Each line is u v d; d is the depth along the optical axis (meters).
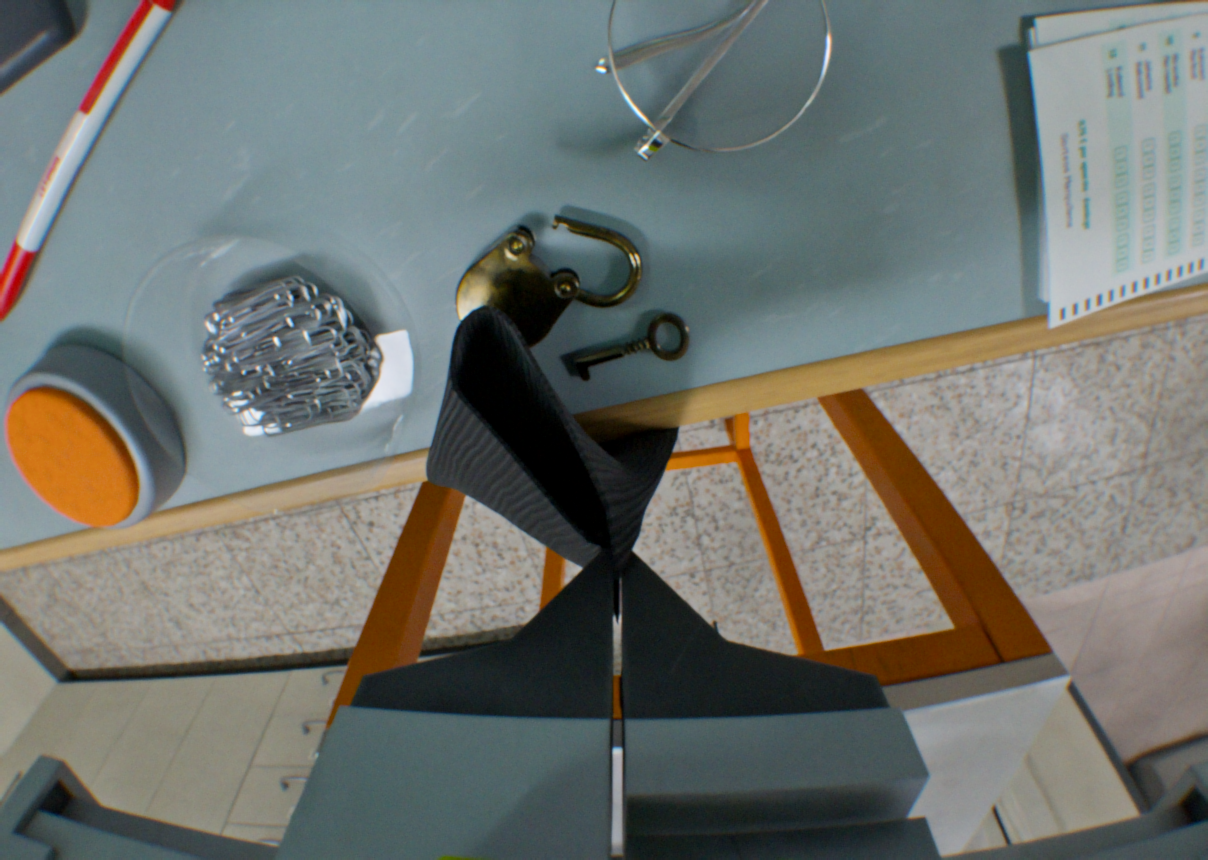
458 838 0.060
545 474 0.210
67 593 1.632
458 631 1.588
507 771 0.068
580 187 0.157
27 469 0.181
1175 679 1.745
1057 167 0.139
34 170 0.151
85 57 0.134
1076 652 1.624
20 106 0.140
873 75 0.137
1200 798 0.061
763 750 0.068
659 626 0.099
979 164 0.146
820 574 1.439
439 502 0.414
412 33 0.136
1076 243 0.150
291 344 0.169
